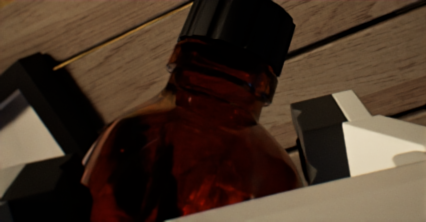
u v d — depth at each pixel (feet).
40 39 1.820
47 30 1.803
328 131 0.338
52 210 0.326
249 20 0.467
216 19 0.467
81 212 0.365
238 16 0.464
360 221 0.197
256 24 0.465
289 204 0.215
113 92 1.770
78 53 1.786
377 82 1.468
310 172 0.352
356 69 1.480
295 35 1.521
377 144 0.315
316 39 1.502
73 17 1.758
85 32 1.754
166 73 1.689
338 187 0.222
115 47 1.732
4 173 0.355
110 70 1.757
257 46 0.461
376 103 1.480
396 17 1.424
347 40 1.472
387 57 1.444
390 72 1.450
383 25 1.431
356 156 0.335
